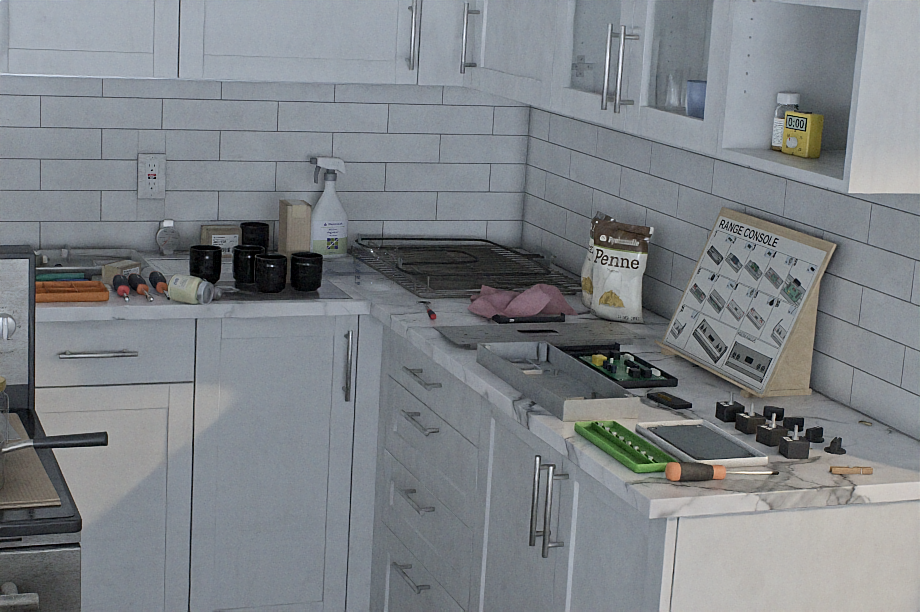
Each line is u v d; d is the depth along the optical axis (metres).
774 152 3.006
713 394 3.289
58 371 3.778
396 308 3.894
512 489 3.301
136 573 3.956
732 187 3.646
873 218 3.157
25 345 2.906
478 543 3.456
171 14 3.961
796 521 2.759
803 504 2.731
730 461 2.813
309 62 4.101
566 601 3.050
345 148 4.523
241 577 4.050
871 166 2.660
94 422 3.842
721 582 2.733
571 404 3.033
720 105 3.031
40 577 2.397
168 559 3.966
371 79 4.165
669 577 2.698
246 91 4.395
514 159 4.700
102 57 3.927
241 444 3.977
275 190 4.482
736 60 2.999
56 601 2.413
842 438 3.034
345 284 4.131
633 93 3.353
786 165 2.825
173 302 3.821
